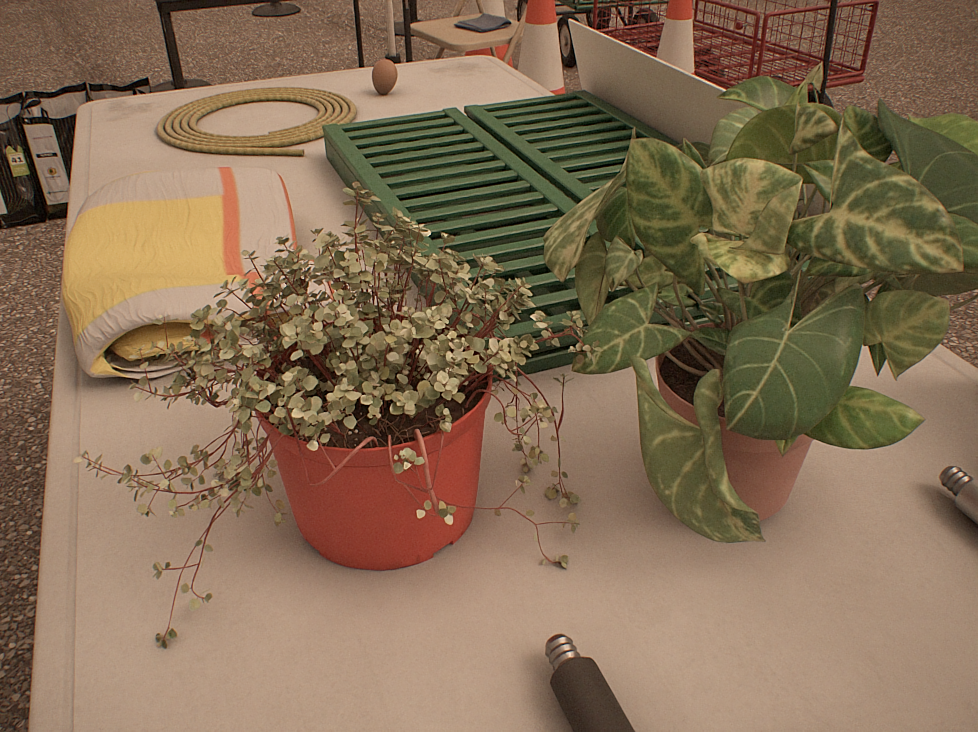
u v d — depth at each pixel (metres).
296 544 0.577
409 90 1.462
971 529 0.576
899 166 0.513
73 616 0.530
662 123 1.115
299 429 0.517
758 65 2.743
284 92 1.439
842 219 0.450
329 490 0.512
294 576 0.553
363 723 0.464
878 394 0.473
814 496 0.607
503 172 1.015
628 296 0.534
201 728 0.463
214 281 0.761
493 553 0.568
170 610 0.531
